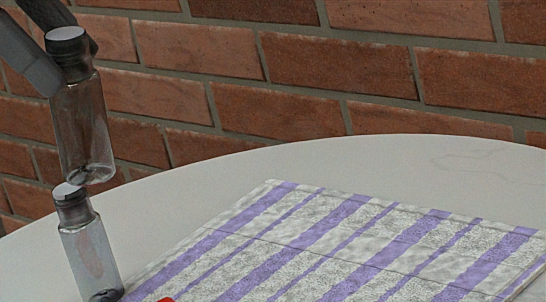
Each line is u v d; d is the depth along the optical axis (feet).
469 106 4.380
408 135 4.018
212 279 3.474
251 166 4.087
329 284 3.310
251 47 5.021
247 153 4.182
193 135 5.542
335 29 4.672
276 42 4.909
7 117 6.566
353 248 3.446
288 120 5.069
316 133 4.992
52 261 3.827
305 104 4.959
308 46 4.797
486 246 3.295
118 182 6.124
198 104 5.419
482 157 3.769
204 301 3.380
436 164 3.798
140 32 5.470
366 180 3.813
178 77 5.445
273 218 3.707
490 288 3.119
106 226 3.950
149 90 5.613
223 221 3.764
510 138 4.330
